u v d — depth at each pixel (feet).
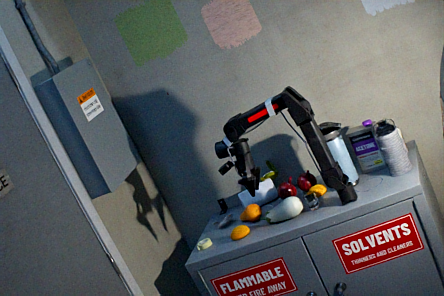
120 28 9.092
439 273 7.584
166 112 9.347
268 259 8.023
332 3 8.345
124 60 9.234
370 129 8.095
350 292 7.926
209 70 9.008
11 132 7.083
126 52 9.189
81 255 7.450
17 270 6.360
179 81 9.155
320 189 8.345
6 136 6.977
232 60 8.891
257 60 8.814
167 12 8.870
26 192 6.957
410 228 7.484
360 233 7.643
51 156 7.624
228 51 8.862
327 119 8.861
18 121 7.270
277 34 8.640
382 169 8.220
